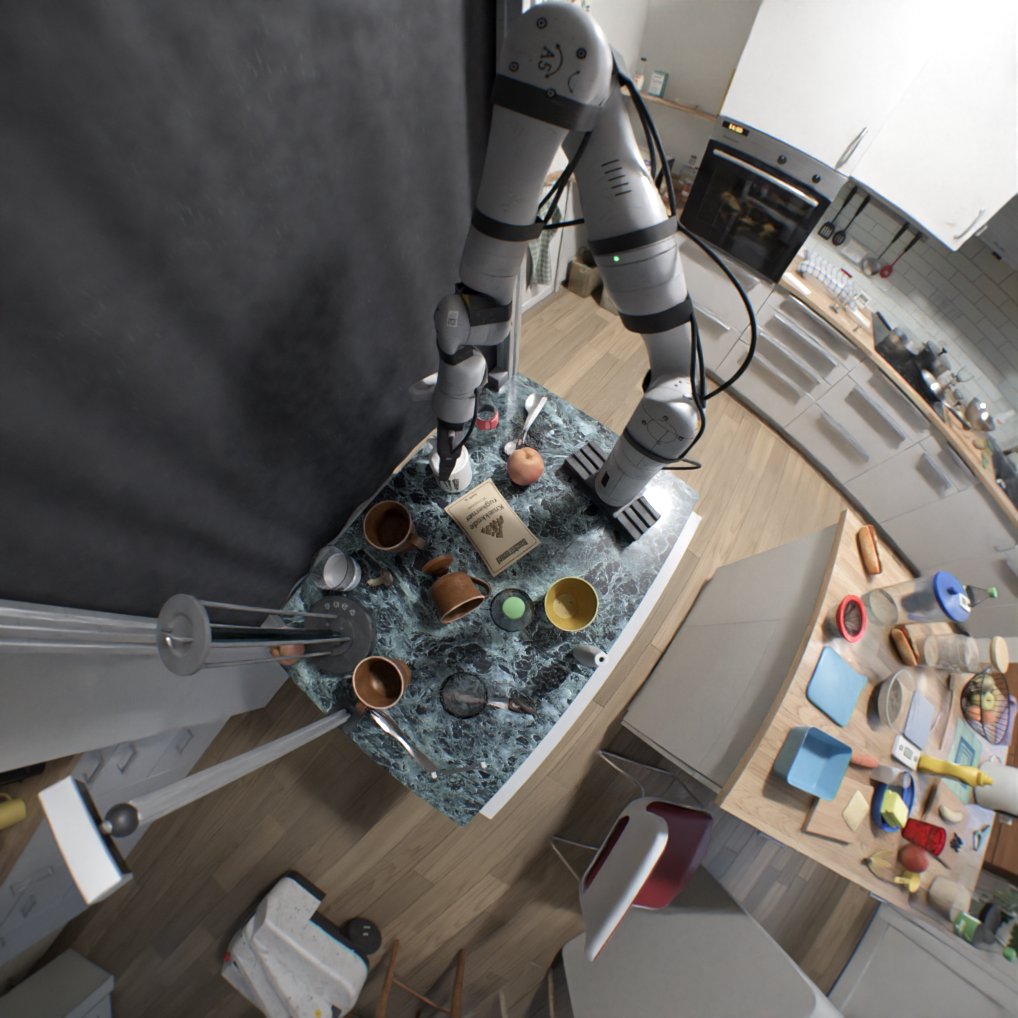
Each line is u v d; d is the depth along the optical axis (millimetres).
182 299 203
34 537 158
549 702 609
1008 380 757
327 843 1063
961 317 811
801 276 1184
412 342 540
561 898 1010
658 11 674
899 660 584
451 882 1035
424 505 738
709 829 807
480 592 680
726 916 647
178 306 204
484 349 753
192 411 278
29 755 258
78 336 137
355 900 954
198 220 168
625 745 1299
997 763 389
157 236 149
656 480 773
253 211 203
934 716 513
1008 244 423
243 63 104
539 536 721
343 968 616
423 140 273
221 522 399
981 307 707
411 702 600
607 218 254
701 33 679
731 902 688
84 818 91
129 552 273
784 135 669
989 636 1145
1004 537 865
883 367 1030
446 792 537
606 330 2113
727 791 515
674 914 783
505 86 153
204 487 350
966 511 1013
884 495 1447
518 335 735
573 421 819
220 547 418
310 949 626
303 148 191
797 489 1761
